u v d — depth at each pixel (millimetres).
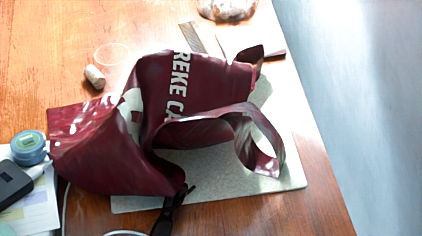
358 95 1359
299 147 1235
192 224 1120
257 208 1140
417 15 1047
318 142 1242
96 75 1354
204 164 1208
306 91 1763
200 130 1165
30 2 1588
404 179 1164
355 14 1329
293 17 1822
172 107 1228
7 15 1554
